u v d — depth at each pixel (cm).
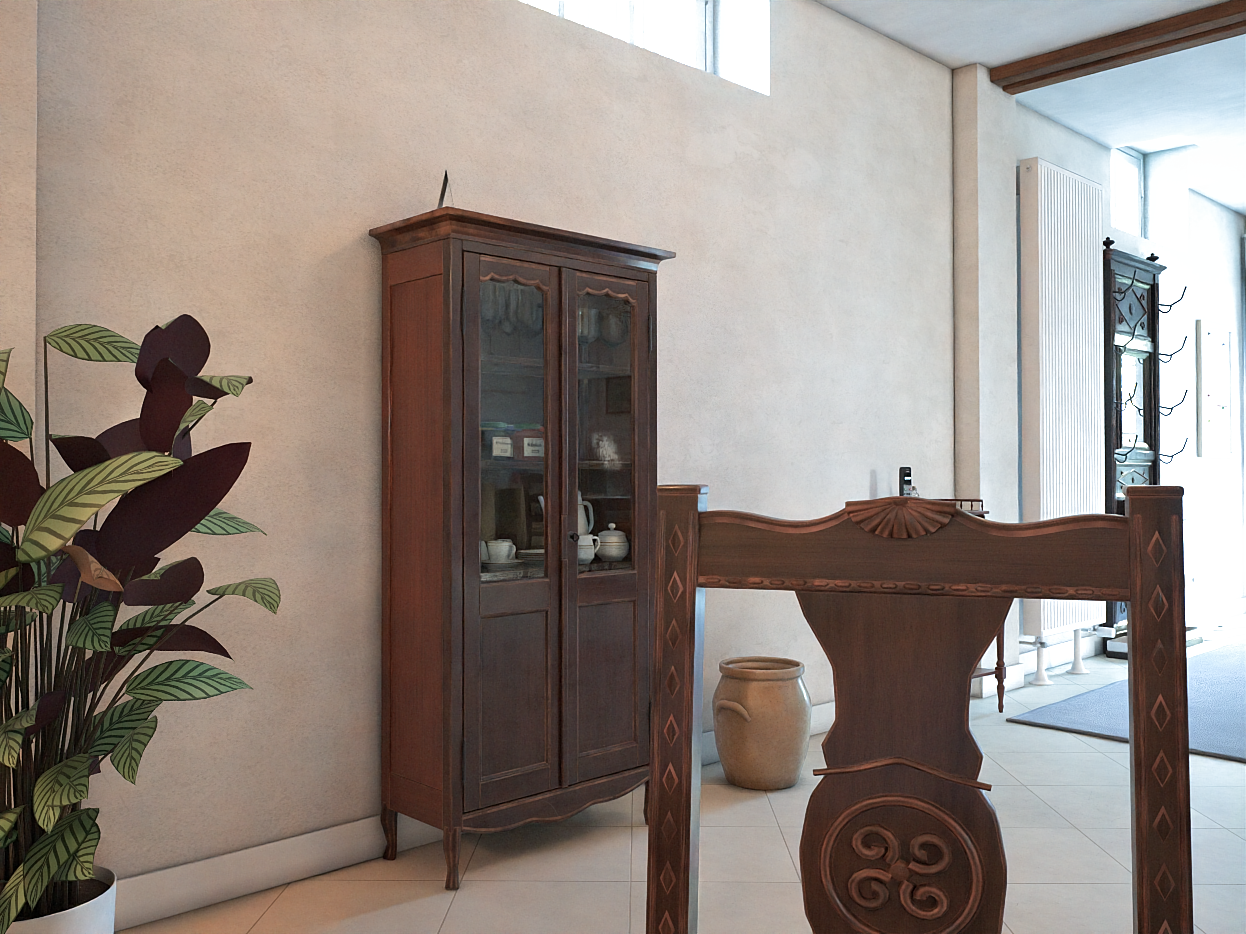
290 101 260.2
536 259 271.2
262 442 254.4
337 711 267.0
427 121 287.2
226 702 247.7
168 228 239.8
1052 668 533.4
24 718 162.1
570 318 278.4
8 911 165.1
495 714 261.5
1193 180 674.2
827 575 98.6
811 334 403.6
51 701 175.0
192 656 242.4
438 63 289.8
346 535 269.3
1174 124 553.2
